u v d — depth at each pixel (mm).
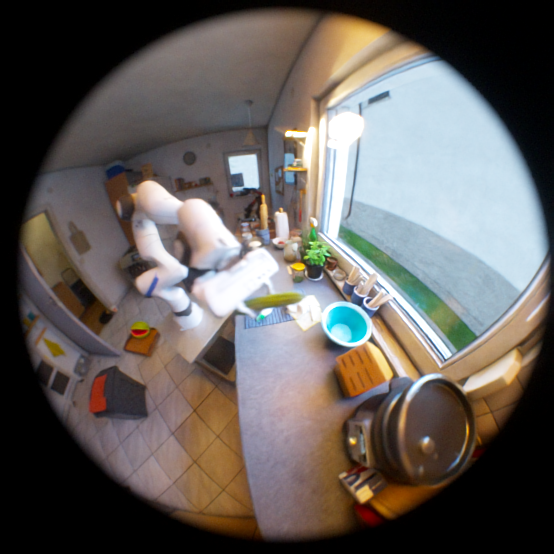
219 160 2164
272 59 417
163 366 1055
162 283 491
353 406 326
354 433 211
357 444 183
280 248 1161
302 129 762
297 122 797
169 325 679
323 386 394
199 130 1566
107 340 1111
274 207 2586
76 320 559
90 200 1023
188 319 653
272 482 161
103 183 1207
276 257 1072
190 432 638
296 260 1031
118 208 291
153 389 845
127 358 1014
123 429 437
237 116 1383
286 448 244
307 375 429
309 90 495
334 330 562
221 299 254
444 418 106
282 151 1363
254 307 307
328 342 529
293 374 435
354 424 225
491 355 109
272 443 256
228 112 1219
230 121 1508
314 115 600
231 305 261
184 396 870
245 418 314
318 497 117
